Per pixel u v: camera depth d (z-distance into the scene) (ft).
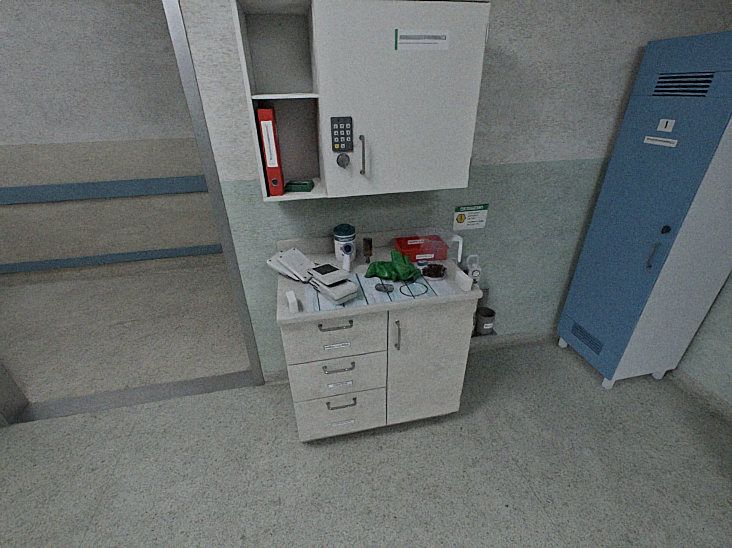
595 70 5.570
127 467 5.716
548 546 4.642
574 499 5.160
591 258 6.836
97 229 10.801
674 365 6.966
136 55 8.995
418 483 5.407
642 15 5.316
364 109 4.141
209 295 10.463
